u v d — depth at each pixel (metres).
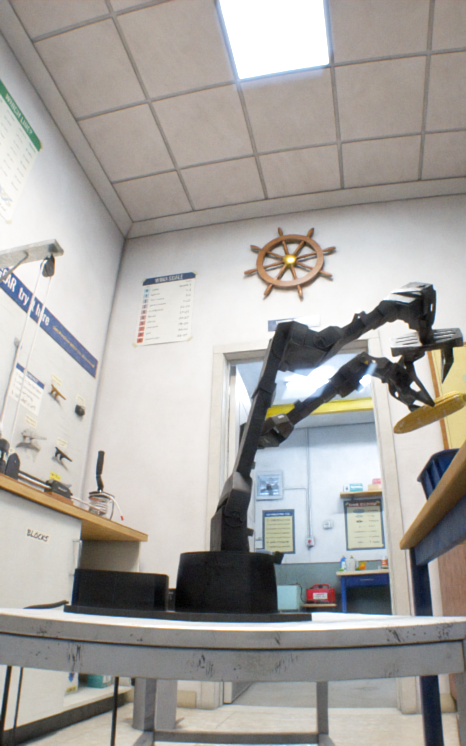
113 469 2.882
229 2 2.241
